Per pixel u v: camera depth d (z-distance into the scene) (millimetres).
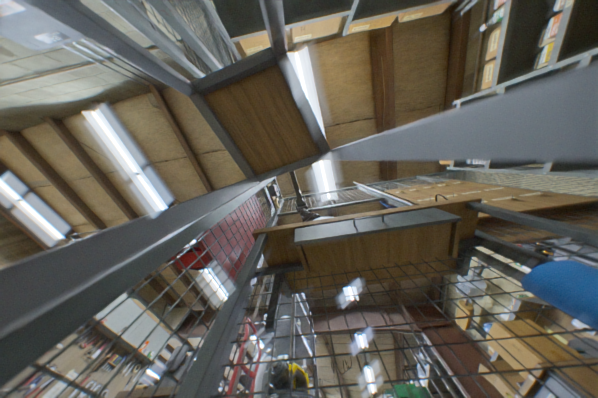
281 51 364
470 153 73
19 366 147
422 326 2913
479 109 61
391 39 1639
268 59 379
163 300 4326
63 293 83
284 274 703
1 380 138
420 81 1855
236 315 306
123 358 2621
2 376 139
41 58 1393
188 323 3906
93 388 2270
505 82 1092
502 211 472
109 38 223
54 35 1113
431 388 3240
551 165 996
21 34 1061
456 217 478
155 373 6408
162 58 1636
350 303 3789
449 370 2344
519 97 50
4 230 3307
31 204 3049
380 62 1821
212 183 2695
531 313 1615
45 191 3046
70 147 2474
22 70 1478
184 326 3844
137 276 256
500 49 1072
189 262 576
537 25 1037
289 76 393
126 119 2343
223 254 566
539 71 940
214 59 900
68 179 2911
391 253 541
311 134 475
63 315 178
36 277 78
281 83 423
